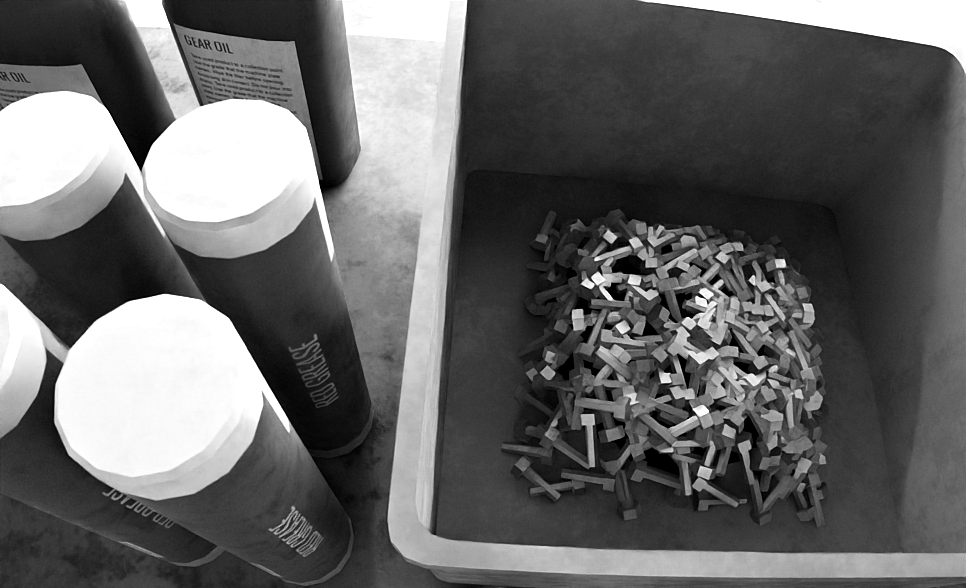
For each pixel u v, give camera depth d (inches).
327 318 10.48
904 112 15.88
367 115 20.58
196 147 7.95
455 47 13.14
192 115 8.20
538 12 14.69
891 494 15.44
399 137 20.19
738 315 15.49
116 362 6.62
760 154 18.00
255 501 7.93
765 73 15.56
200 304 6.99
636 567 8.71
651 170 19.00
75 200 7.82
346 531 13.60
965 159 13.77
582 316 15.27
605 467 14.62
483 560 8.70
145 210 9.26
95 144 7.95
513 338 17.07
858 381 16.85
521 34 15.27
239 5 13.58
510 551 8.77
